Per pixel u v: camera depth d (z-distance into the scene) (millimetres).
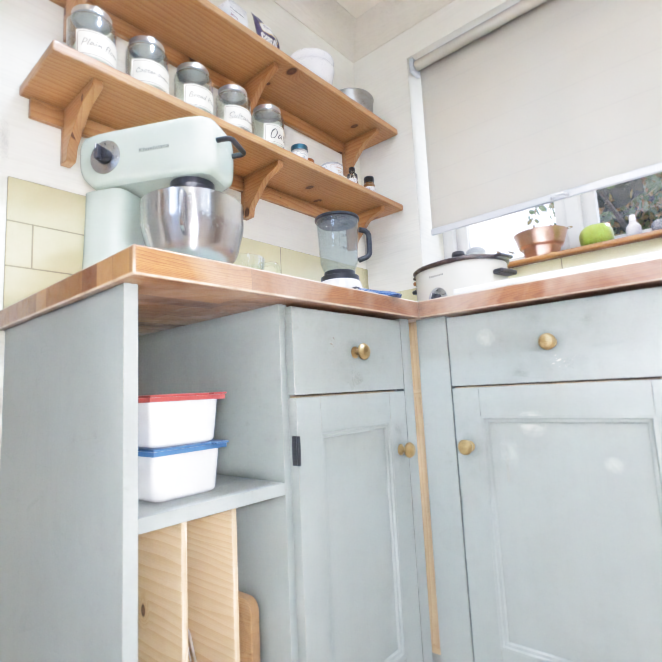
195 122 916
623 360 864
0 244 1013
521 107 1666
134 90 1074
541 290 937
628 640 840
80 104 1060
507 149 1689
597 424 893
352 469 928
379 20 1991
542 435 956
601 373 886
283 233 1663
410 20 1930
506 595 983
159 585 718
